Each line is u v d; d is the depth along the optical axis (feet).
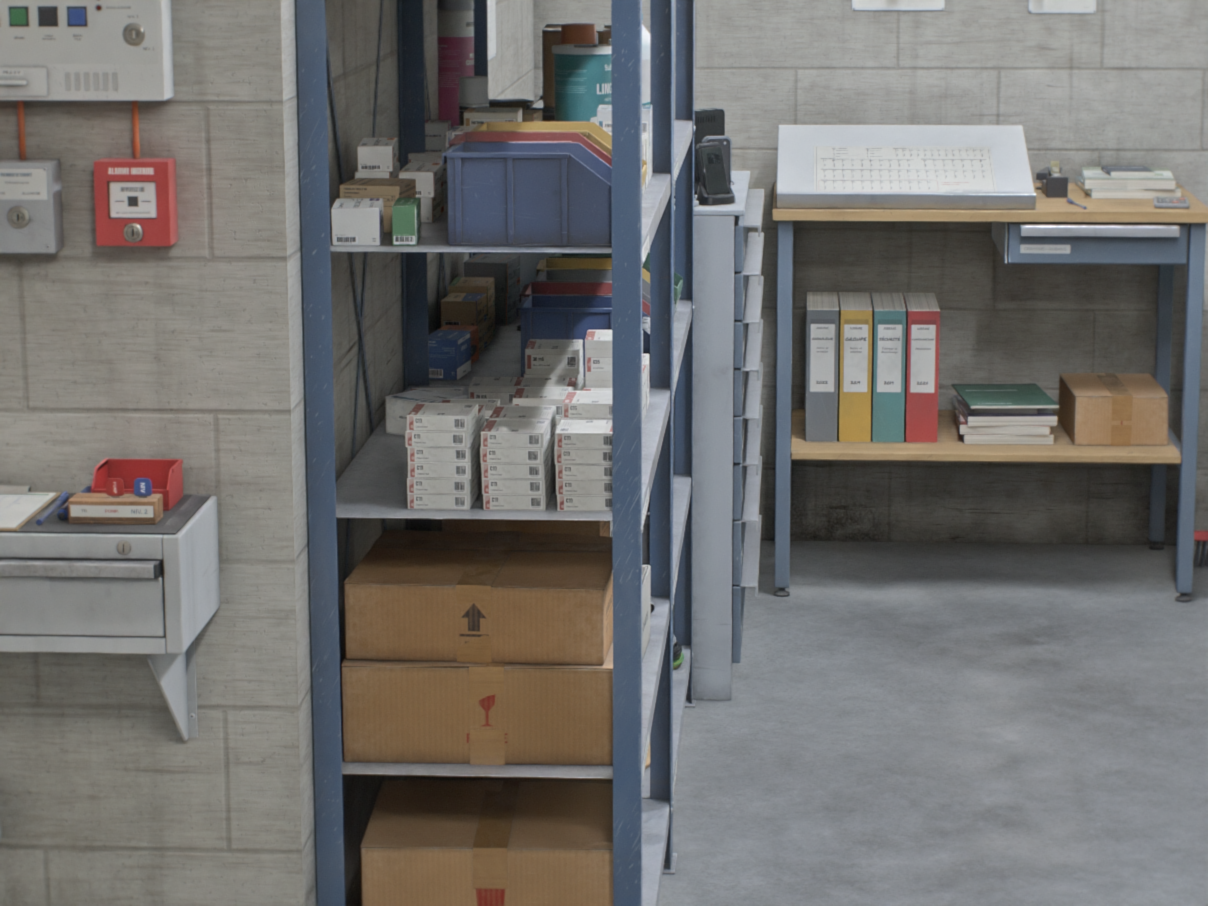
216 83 12.032
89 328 12.277
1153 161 23.358
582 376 14.979
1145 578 22.877
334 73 13.360
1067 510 23.976
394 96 15.367
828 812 17.265
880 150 22.524
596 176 12.488
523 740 13.033
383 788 13.991
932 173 22.079
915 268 23.662
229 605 12.479
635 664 12.748
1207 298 23.548
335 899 13.063
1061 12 23.160
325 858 13.028
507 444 12.766
